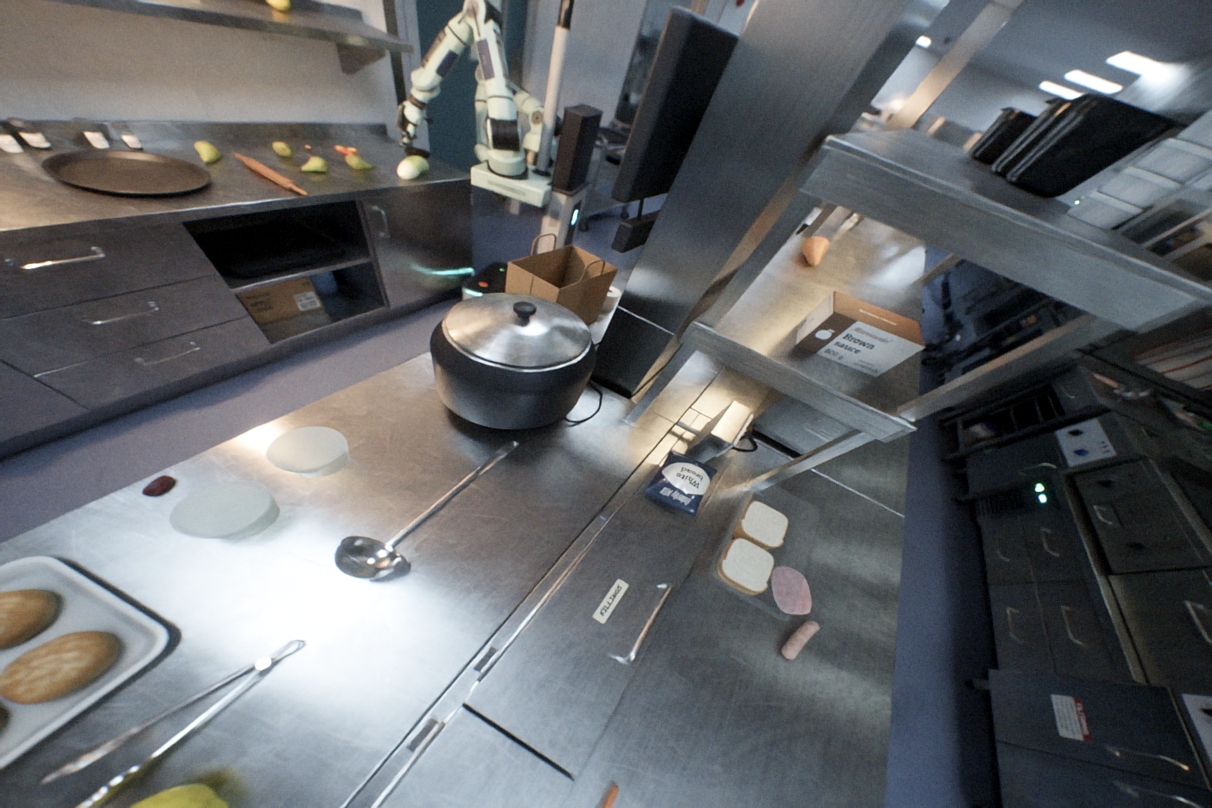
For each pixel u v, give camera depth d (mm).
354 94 1690
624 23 2957
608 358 1014
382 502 710
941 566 2045
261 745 476
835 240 1279
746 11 4082
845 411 664
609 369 1046
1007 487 2150
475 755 497
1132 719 1162
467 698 536
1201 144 453
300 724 496
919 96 2627
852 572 879
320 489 697
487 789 479
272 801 449
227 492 654
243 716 488
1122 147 631
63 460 1328
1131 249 436
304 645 549
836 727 656
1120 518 1615
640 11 2993
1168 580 1358
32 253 977
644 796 535
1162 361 2116
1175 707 1115
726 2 3701
